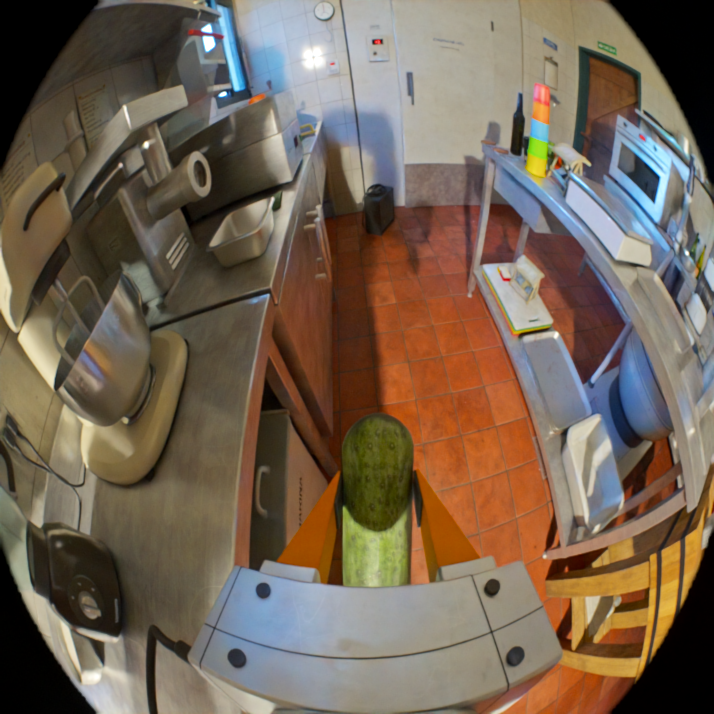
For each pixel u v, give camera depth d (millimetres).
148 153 314
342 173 2133
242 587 67
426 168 2038
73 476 252
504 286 1238
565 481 710
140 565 198
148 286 477
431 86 1472
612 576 269
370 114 1738
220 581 201
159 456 287
